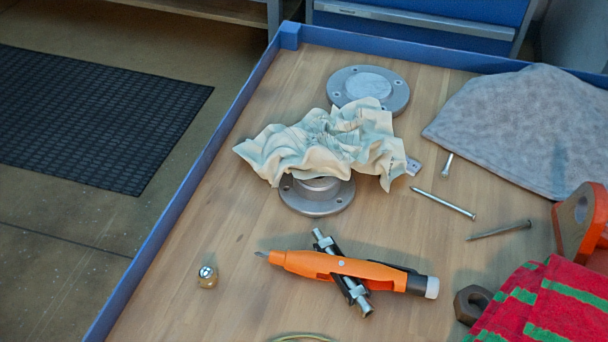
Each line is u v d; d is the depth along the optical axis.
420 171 0.569
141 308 0.445
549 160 0.563
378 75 0.668
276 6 1.721
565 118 0.580
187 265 0.477
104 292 1.350
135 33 2.244
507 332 0.393
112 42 2.190
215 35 2.246
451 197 0.542
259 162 0.563
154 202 1.569
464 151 0.581
